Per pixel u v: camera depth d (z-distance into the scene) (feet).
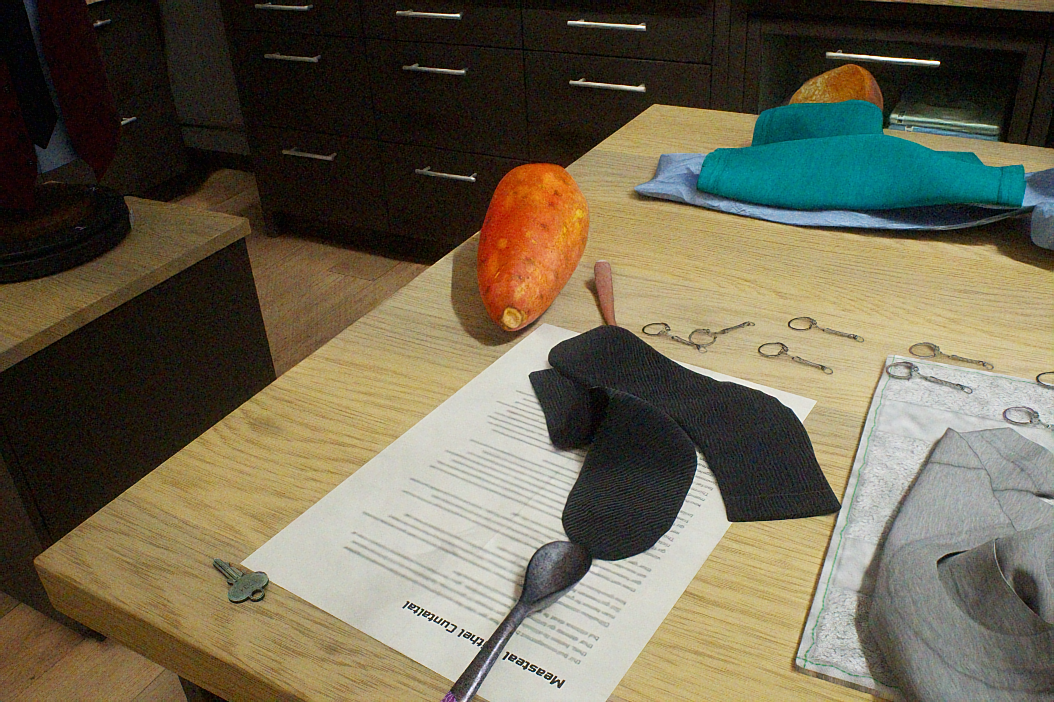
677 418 1.880
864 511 1.635
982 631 1.248
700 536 1.621
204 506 1.767
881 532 1.587
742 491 1.700
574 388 2.021
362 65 8.662
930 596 1.332
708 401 1.947
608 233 2.739
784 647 1.406
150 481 1.842
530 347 2.201
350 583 1.570
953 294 2.315
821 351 2.121
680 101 7.308
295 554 1.637
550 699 1.347
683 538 1.620
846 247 2.575
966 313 2.231
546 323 2.300
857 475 1.720
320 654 1.444
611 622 1.466
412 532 1.671
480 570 1.580
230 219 5.601
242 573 1.596
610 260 2.583
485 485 1.774
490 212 2.369
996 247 2.528
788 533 1.618
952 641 1.265
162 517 1.745
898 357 2.056
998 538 1.366
